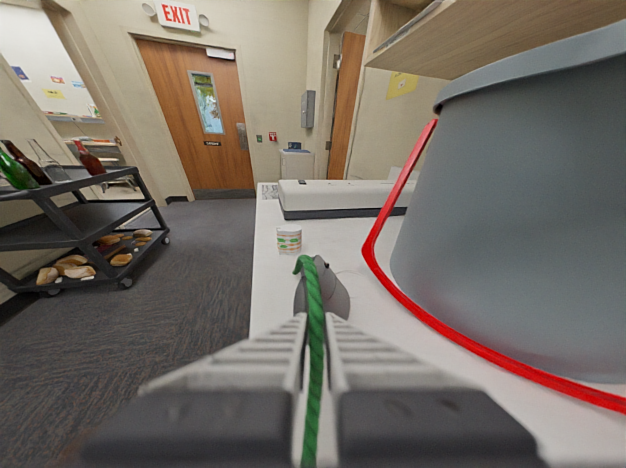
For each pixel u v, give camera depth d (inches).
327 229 15.92
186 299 45.45
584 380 6.05
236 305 44.58
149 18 68.39
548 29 13.10
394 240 14.70
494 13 11.86
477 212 5.37
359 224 17.26
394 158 35.67
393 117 34.77
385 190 17.65
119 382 29.82
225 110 91.76
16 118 43.22
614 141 3.18
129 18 67.42
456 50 16.57
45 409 26.55
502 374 6.26
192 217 90.53
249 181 115.65
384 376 2.26
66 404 27.14
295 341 3.03
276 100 91.61
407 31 14.61
